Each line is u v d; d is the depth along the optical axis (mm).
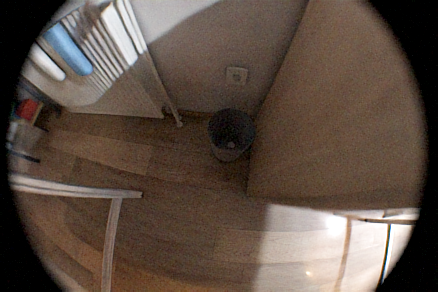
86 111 668
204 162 735
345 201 118
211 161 737
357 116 114
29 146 744
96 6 125
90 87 438
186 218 634
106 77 387
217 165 730
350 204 110
